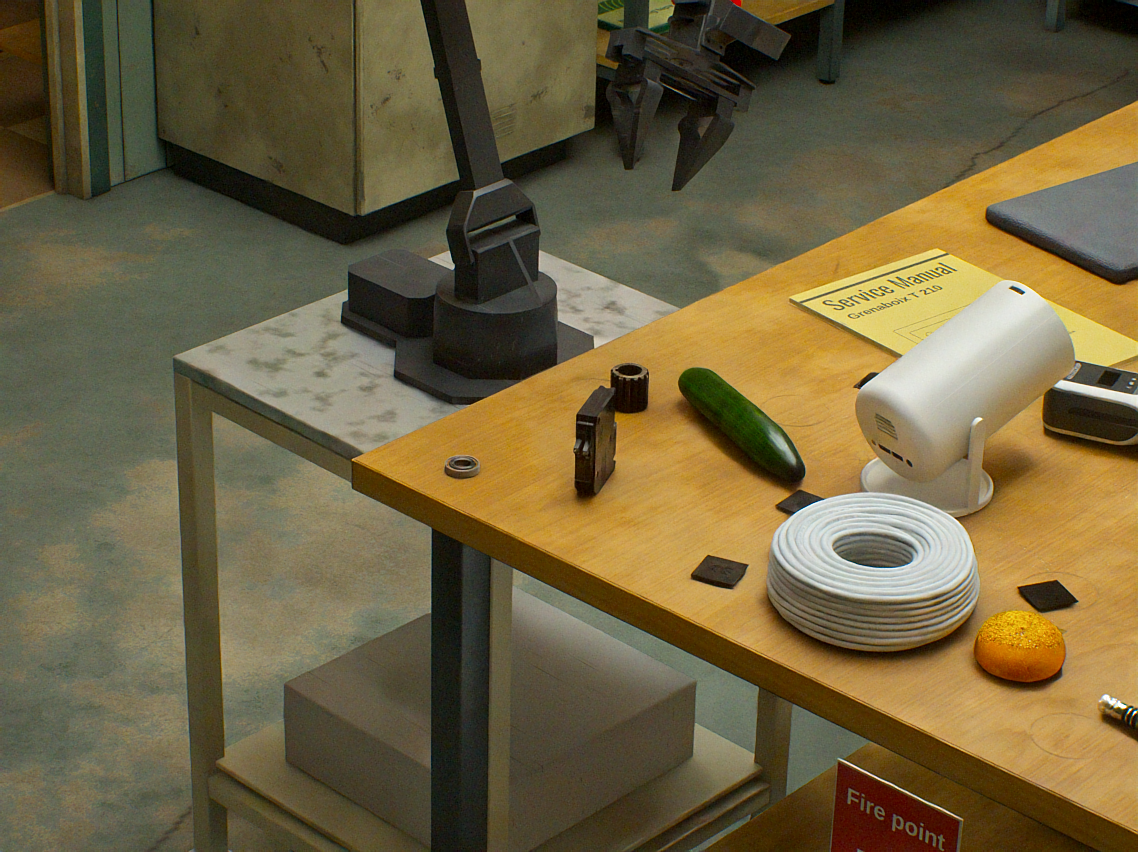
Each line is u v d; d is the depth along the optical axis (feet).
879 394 8.192
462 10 9.451
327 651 12.543
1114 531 8.251
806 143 17.969
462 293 9.605
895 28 19.924
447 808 9.032
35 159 17.435
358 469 8.516
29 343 15.175
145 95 17.032
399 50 15.929
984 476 8.488
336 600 12.927
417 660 10.513
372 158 16.050
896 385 8.185
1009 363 8.244
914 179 17.494
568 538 8.137
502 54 16.581
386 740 10.044
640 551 8.082
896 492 8.399
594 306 10.227
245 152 16.658
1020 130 18.269
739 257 16.391
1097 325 9.435
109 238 16.410
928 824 7.272
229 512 13.616
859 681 7.507
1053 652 7.505
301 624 12.736
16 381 14.777
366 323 9.986
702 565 7.991
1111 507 8.377
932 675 7.541
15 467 13.956
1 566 13.113
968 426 8.200
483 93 9.527
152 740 11.890
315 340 9.925
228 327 15.407
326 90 15.999
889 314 9.468
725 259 16.361
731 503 8.342
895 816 7.343
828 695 7.491
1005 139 18.124
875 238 10.069
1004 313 8.303
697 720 12.133
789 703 10.447
